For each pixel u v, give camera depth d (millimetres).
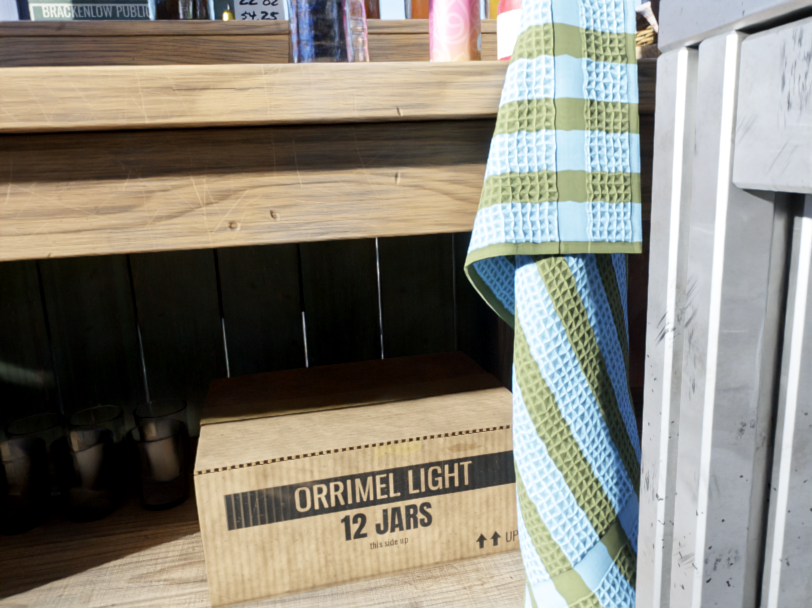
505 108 445
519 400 460
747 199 165
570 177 444
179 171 461
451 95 453
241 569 644
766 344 182
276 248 1097
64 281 1042
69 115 410
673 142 187
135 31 783
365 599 652
